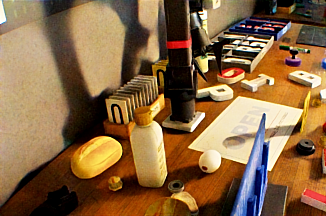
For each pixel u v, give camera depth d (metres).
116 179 0.643
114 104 0.750
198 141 0.771
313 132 0.802
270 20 1.735
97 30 0.775
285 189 0.618
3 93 0.550
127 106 0.763
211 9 1.434
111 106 0.757
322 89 1.018
